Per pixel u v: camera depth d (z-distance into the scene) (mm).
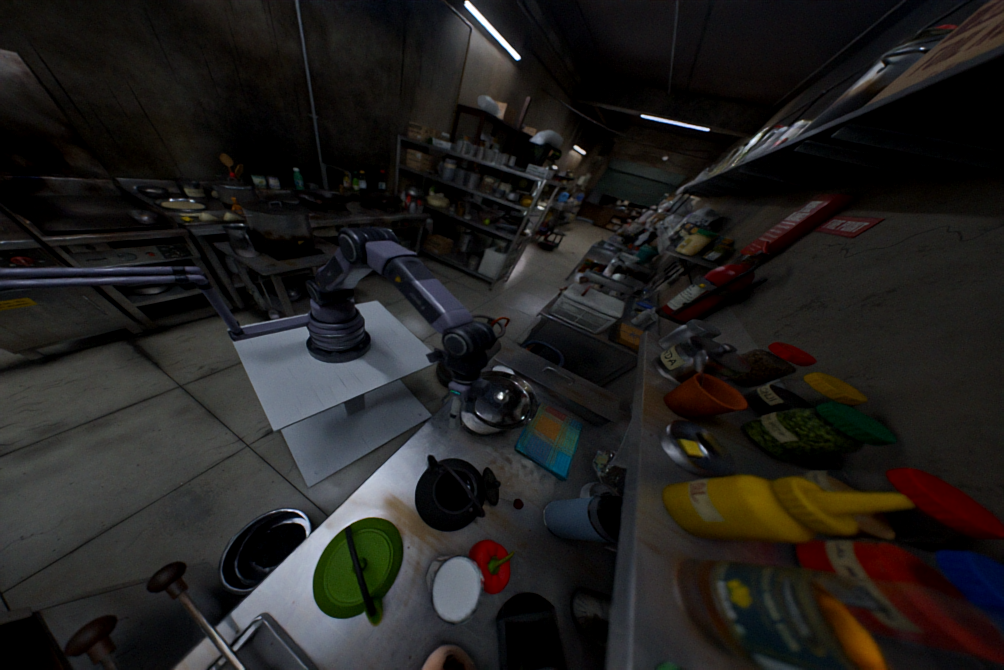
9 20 975
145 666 424
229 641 364
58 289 1093
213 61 1390
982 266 421
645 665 190
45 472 930
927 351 401
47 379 1175
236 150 1693
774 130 1374
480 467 648
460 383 373
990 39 360
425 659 391
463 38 2350
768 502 220
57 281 381
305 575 431
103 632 317
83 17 1070
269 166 1884
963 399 336
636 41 2994
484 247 3382
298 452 1168
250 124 1662
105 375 1249
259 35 1450
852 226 732
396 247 393
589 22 2897
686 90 3838
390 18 1846
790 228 921
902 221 610
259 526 861
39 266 1025
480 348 335
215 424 1190
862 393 431
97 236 1062
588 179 8883
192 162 1578
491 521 559
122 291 1384
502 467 662
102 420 1098
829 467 393
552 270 4242
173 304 1715
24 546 790
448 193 3681
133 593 522
